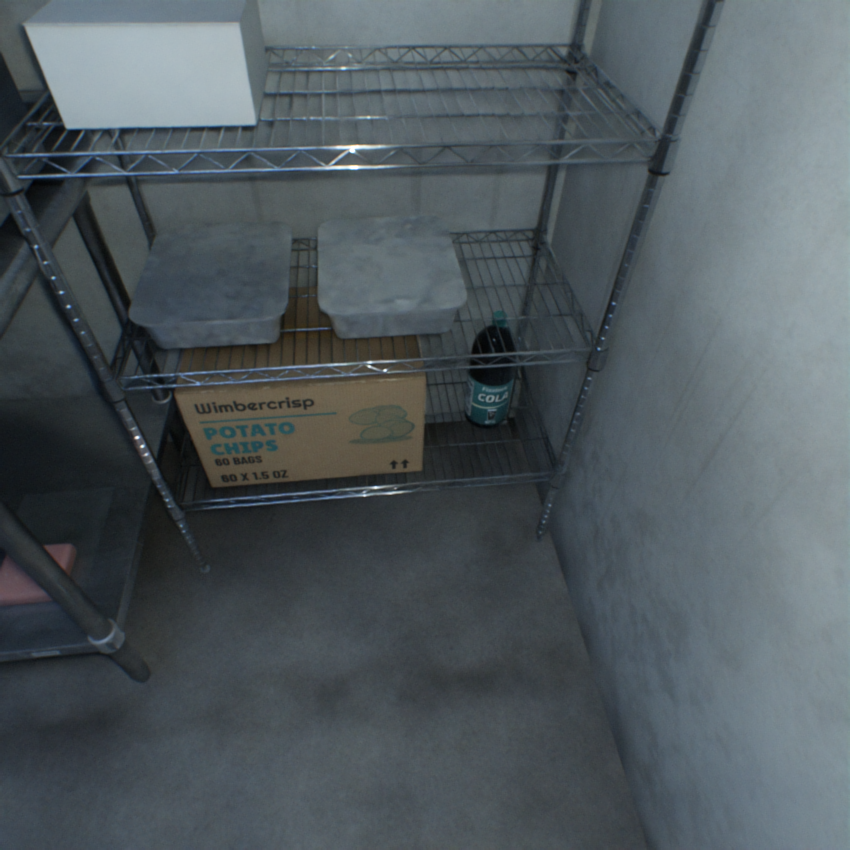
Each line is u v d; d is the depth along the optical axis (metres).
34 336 1.451
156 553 1.530
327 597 1.458
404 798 1.172
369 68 0.989
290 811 1.153
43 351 1.487
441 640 1.392
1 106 0.908
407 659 1.359
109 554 1.248
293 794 1.173
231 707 1.280
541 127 1.221
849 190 0.567
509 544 1.573
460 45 1.076
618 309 1.010
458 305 1.026
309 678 1.325
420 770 1.206
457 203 1.324
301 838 1.124
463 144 0.779
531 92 1.168
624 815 1.162
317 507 1.639
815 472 0.636
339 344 1.197
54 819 1.135
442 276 1.088
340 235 1.178
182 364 1.145
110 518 1.309
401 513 1.632
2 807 1.146
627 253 0.934
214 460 1.242
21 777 1.181
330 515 1.622
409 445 1.282
